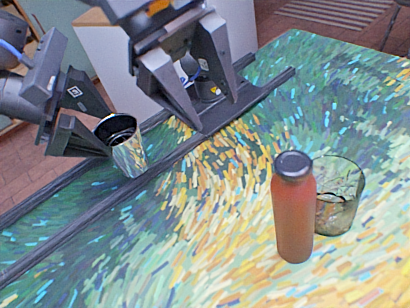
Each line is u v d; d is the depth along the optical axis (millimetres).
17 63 393
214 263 470
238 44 1705
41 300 486
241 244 483
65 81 439
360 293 398
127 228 550
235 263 464
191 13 326
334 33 2397
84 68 2468
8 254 565
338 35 2368
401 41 2138
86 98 487
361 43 2223
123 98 1721
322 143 593
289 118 661
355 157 553
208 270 465
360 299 393
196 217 535
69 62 2369
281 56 841
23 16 2058
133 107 1740
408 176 502
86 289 484
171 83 318
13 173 2027
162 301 447
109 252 524
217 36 335
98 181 651
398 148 546
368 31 2319
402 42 2127
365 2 2649
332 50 809
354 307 388
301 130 629
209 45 344
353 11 2577
